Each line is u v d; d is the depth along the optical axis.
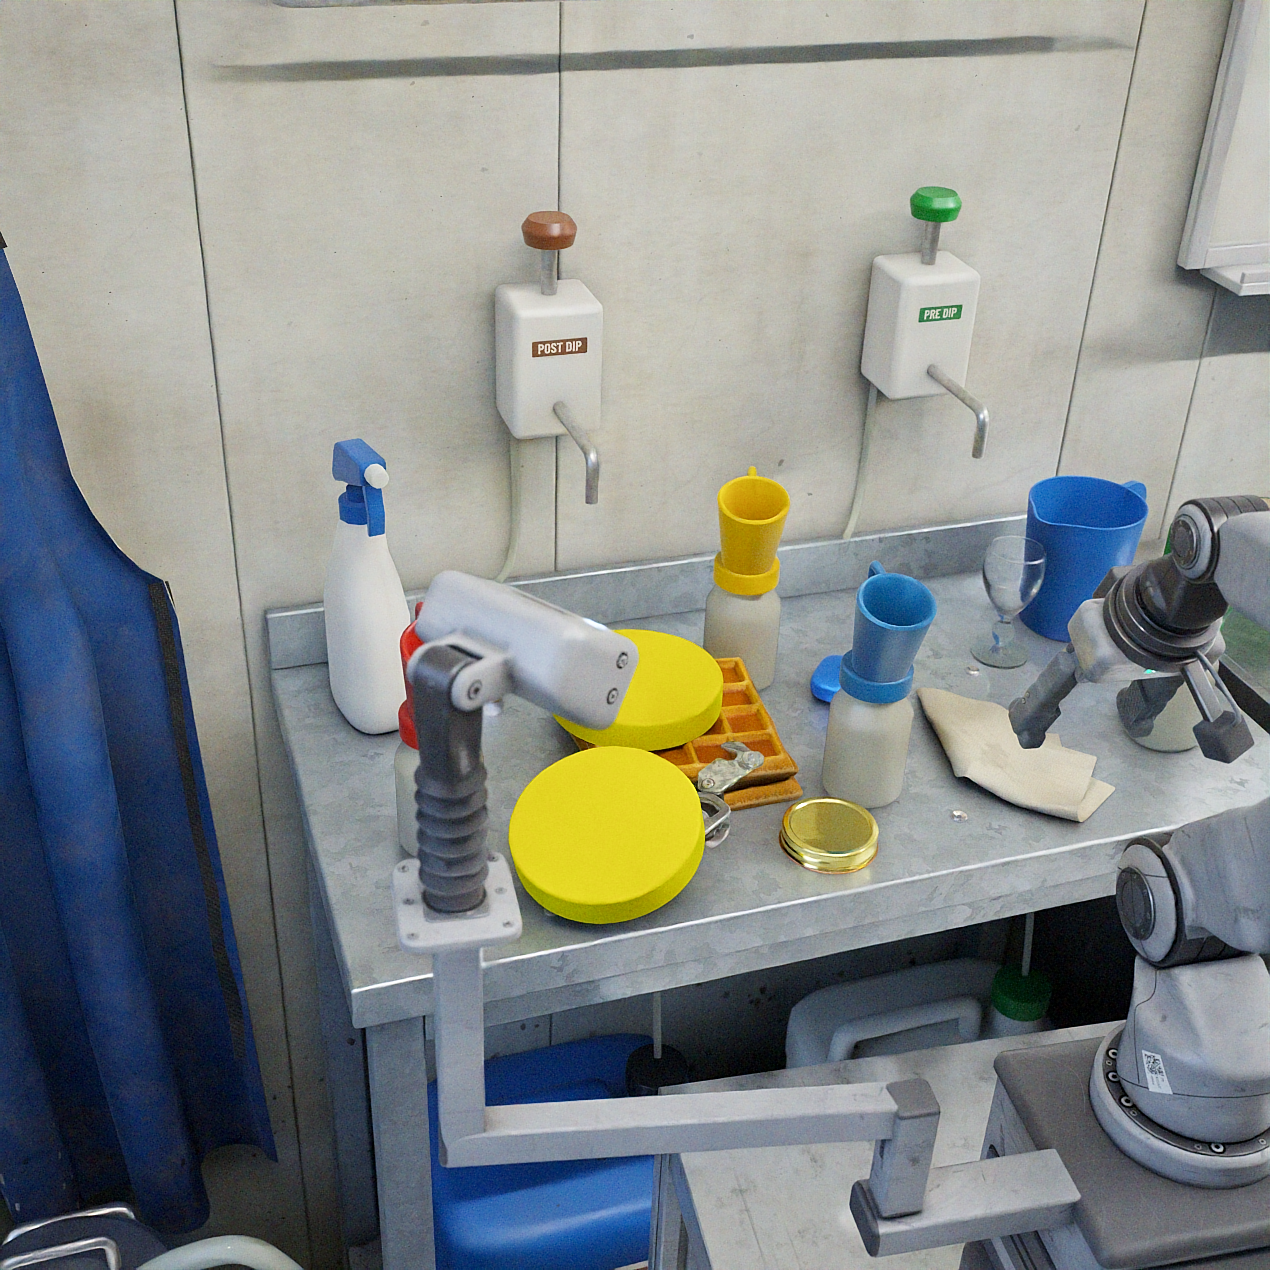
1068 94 1.489
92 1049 1.646
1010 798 1.373
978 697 1.520
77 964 1.528
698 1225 1.203
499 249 1.391
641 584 1.596
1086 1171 0.986
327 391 1.407
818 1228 1.201
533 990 1.221
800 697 1.508
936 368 1.495
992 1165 0.988
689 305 1.476
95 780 1.422
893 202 1.488
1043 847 1.333
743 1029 2.010
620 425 1.517
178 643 1.427
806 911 1.272
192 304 1.331
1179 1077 0.960
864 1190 0.968
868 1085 0.923
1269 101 1.543
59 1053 1.639
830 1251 1.184
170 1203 1.707
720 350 1.510
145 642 1.431
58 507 1.331
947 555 1.702
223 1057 1.719
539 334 1.361
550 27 1.309
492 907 0.798
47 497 1.321
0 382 1.246
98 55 1.213
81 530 1.353
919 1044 1.755
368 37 1.268
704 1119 0.895
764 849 1.318
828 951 1.327
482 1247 1.529
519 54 1.312
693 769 1.330
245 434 1.403
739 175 1.426
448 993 0.822
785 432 1.579
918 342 1.485
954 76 1.443
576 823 1.246
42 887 1.531
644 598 1.606
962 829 1.350
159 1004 1.651
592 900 1.195
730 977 1.954
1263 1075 0.945
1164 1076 0.967
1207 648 0.999
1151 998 0.990
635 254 1.433
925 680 1.541
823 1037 1.760
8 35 1.187
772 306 1.504
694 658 1.419
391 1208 1.318
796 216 1.464
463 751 0.747
